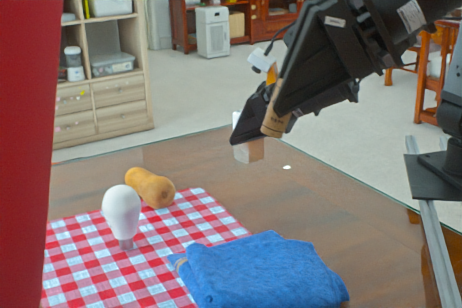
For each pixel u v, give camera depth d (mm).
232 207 1051
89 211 1057
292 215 1016
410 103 4175
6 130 379
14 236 426
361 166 3208
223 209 1029
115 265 878
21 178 412
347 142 3537
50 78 424
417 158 1132
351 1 461
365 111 4050
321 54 498
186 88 4728
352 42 473
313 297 755
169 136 3739
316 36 493
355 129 3735
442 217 2661
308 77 505
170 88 4745
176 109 4240
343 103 4229
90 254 909
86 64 3514
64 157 3478
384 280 832
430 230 901
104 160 1270
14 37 359
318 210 1030
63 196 1117
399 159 3276
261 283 767
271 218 1009
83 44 3473
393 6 469
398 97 4313
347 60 478
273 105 513
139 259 891
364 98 4320
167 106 4312
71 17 3516
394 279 834
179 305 784
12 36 357
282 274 785
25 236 441
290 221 997
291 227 978
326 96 863
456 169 1030
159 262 881
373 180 3041
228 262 812
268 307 735
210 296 740
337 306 757
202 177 1173
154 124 3959
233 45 6142
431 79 3637
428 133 3626
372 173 3120
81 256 904
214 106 4272
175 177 1178
